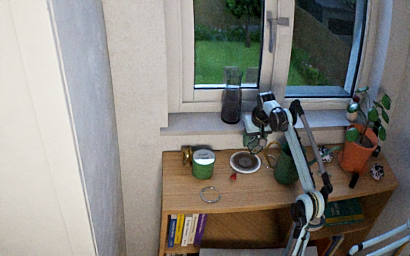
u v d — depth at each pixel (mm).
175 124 1241
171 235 1170
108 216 1040
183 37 1147
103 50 995
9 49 551
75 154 642
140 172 1390
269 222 1183
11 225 836
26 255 913
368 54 929
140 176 1403
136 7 1012
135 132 1281
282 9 970
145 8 1007
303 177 639
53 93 574
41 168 691
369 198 991
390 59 814
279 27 1011
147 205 1497
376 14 824
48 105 590
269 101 795
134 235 1644
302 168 644
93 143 806
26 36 524
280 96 1159
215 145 1238
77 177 675
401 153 837
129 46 1092
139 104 1209
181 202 1050
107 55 1074
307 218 564
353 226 984
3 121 641
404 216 741
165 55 1082
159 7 995
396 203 828
